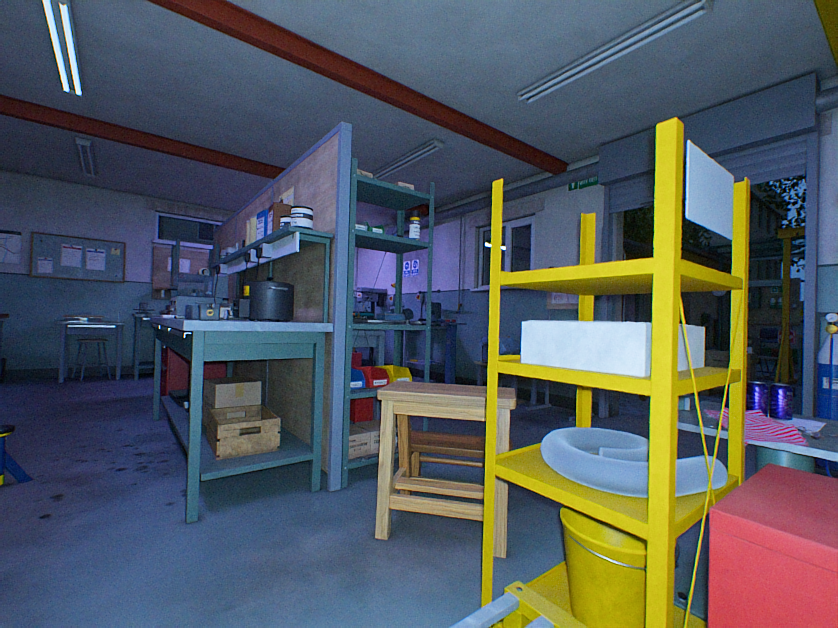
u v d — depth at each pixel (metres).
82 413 3.515
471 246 5.556
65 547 1.510
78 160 4.683
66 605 1.212
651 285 0.997
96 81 3.072
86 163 4.701
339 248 2.079
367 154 4.280
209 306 1.778
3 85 3.163
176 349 2.178
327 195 2.208
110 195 5.729
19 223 5.161
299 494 2.021
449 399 1.604
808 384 2.754
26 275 5.205
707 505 0.883
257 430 2.385
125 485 2.069
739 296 1.051
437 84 2.985
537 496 2.078
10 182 5.108
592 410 4.081
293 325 1.953
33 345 5.251
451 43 2.542
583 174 4.049
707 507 0.883
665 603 0.734
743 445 1.027
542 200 4.635
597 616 0.998
